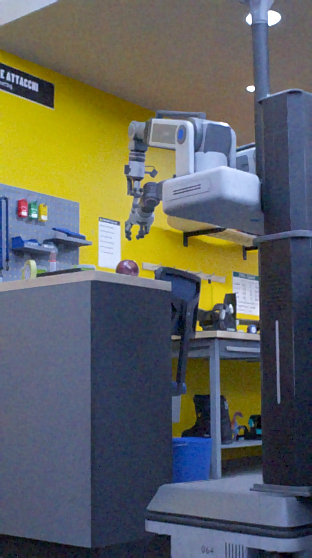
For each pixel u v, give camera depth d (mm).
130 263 2912
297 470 2243
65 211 5097
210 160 2462
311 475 2241
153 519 2463
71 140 5211
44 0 4270
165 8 4309
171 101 5702
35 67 5010
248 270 6726
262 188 2490
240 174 2352
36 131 4976
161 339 2870
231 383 6403
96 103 5426
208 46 4794
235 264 6581
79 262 5181
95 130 5397
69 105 5221
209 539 2304
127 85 5396
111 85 5392
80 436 2606
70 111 5224
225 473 5776
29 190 4873
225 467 6244
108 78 5271
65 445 2644
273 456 2301
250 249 6649
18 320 2836
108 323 2662
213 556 2288
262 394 2360
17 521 2755
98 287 2638
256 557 2240
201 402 5527
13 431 2804
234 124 6205
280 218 2380
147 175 5789
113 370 2662
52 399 2699
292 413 2267
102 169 5421
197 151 2492
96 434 2576
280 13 4363
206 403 5508
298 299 2298
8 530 2779
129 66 5080
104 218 5396
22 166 4864
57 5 4258
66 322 2689
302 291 2301
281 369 2306
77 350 2647
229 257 6521
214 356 5218
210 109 5871
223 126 2477
